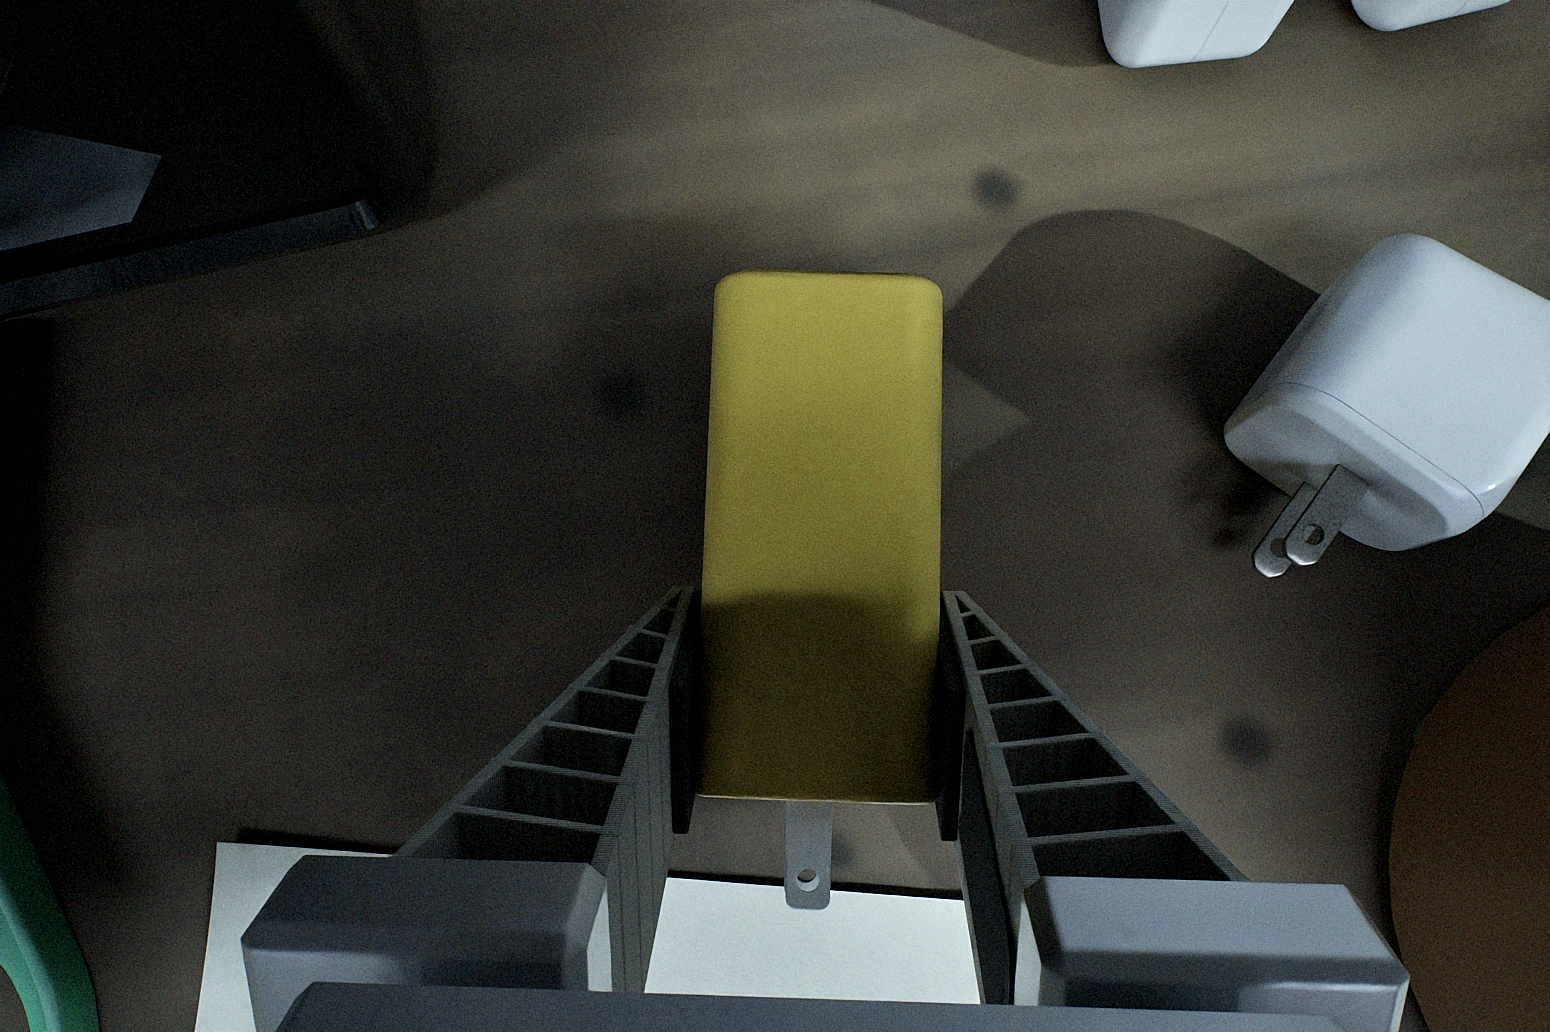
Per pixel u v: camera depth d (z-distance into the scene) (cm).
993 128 23.1
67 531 22.1
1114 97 23.2
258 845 20.9
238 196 20.2
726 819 21.1
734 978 20.6
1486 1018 17.9
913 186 23.0
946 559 21.8
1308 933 9.1
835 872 21.0
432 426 22.3
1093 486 22.0
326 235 21.5
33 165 20.2
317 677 21.6
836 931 20.6
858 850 21.0
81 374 22.5
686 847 21.1
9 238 20.1
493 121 23.3
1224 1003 8.9
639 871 12.6
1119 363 22.4
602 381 22.4
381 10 19.0
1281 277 22.6
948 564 21.8
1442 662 21.4
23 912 19.8
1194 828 11.3
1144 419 22.2
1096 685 21.4
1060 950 9.0
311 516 22.1
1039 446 22.1
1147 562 21.8
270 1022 9.4
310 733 21.4
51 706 21.6
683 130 23.2
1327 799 21.1
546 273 22.8
